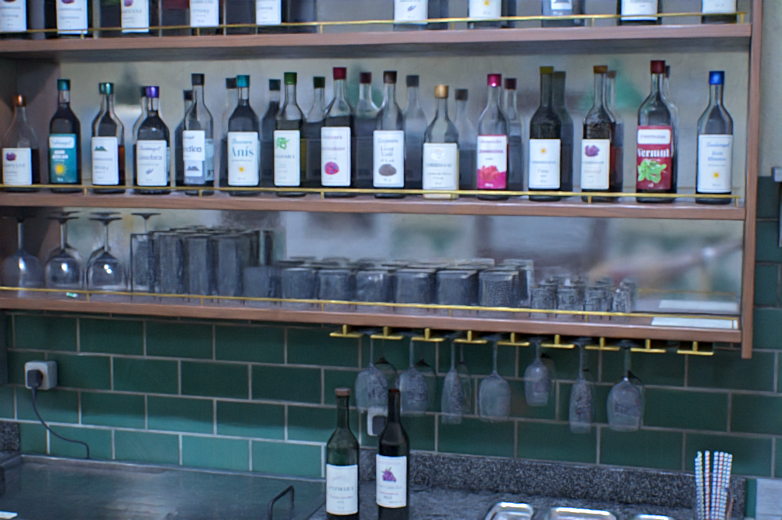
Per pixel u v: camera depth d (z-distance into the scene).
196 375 3.129
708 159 2.573
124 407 3.197
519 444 2.906
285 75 2.845
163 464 3.151
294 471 3.078
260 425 3.092
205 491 2.922
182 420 3.153
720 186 2.573
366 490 2.920
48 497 2.923
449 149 2.734
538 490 2.882
